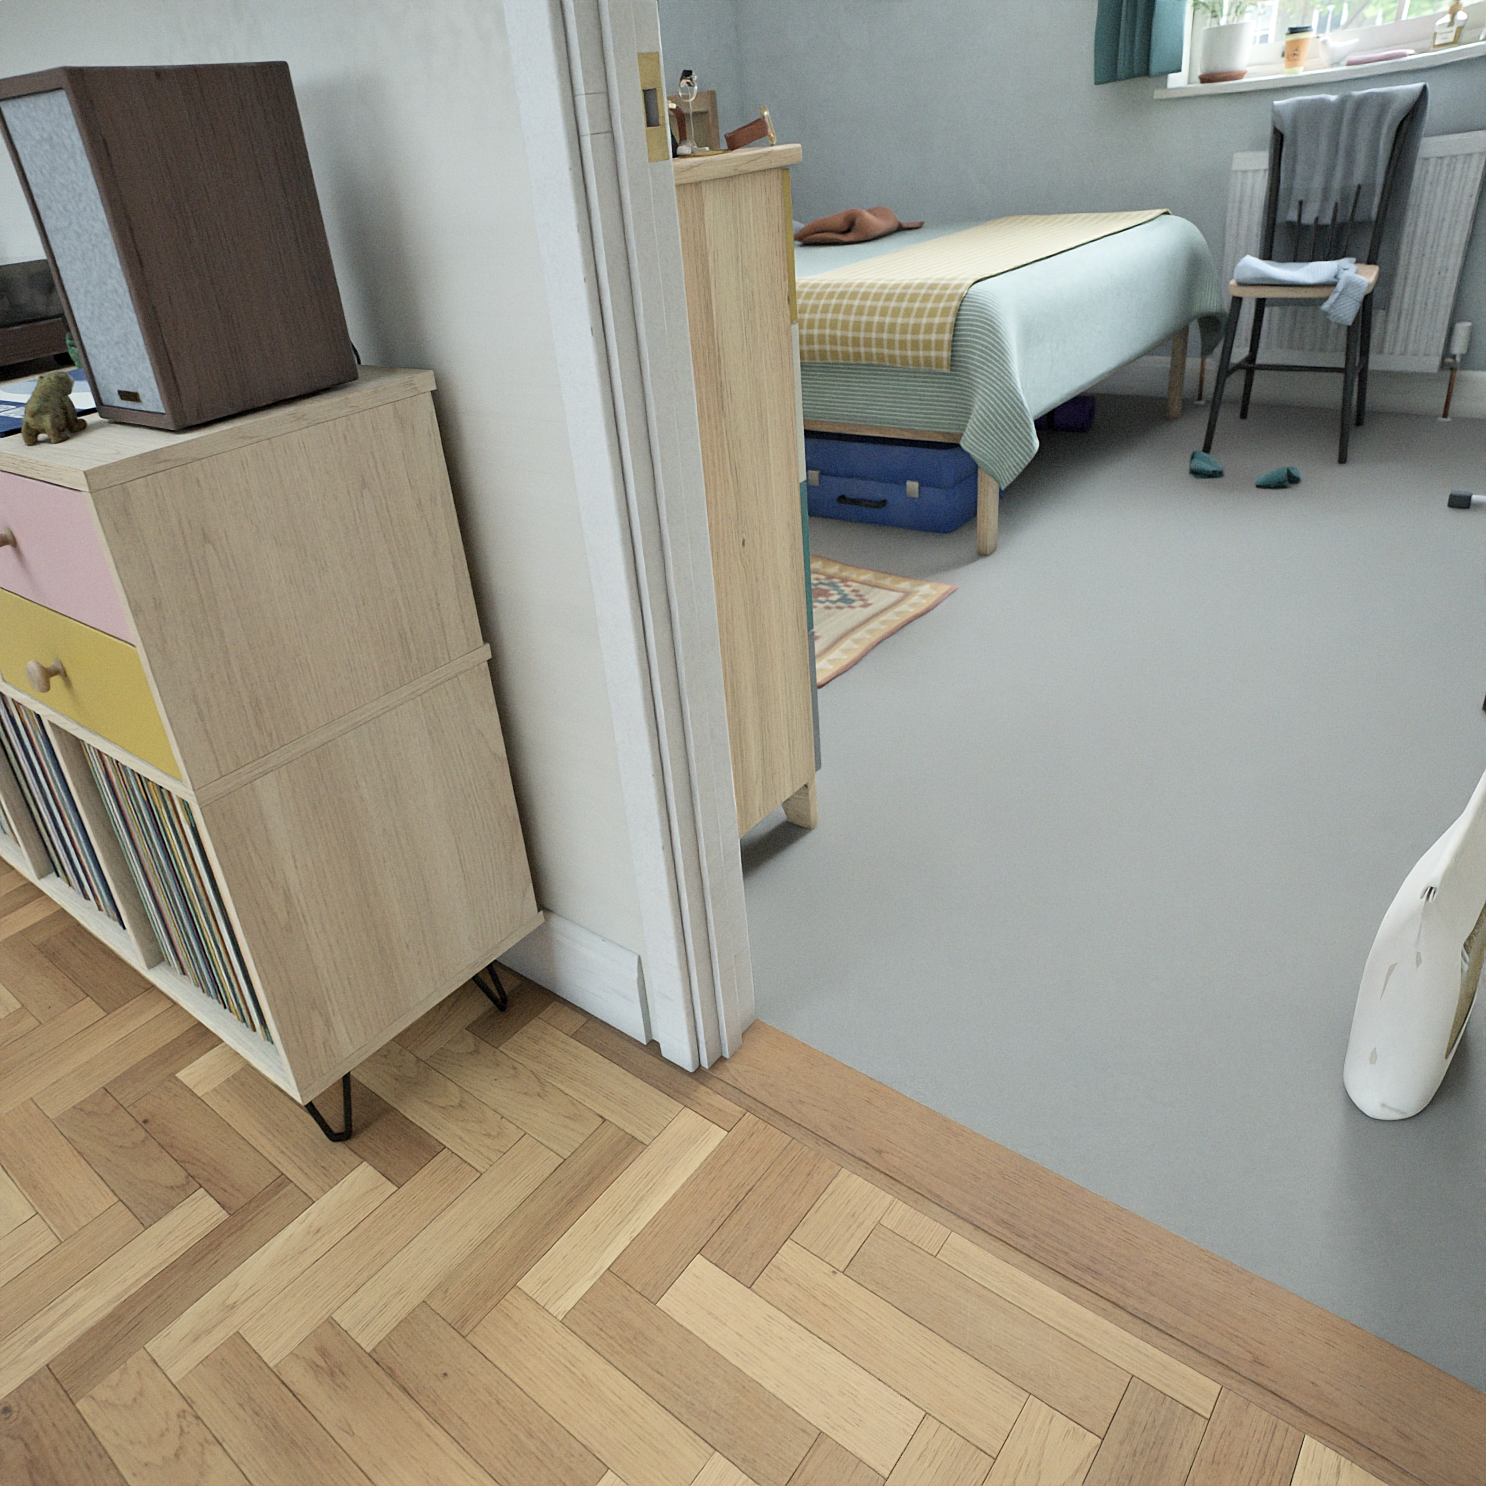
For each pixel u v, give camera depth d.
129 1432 1.068
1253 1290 1.073
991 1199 1.191
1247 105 3.474
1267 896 1.574
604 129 0.934
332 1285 1.185
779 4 4.332
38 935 1.801
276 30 1.125
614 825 1.310
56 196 0.962
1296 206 3.296
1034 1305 1.086
